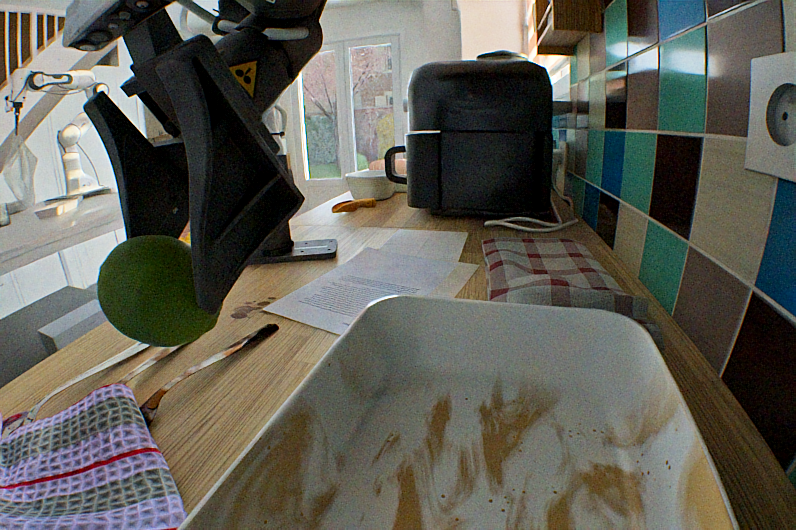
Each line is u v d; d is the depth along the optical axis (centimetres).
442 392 23.4
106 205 121.1
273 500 13.0
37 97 194.5
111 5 10.4
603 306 28.3
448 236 59.5
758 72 15.8
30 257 72.9
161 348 29.2
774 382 15.3
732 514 7.6
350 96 382.2
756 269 18.6
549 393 22.4
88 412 17.6
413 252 52.6
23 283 199.0
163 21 13.6
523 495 15.3
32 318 159.1
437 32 208.7
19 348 128.0
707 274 24.8
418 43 347.0
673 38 27.8
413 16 337.7
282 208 19.1
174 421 20.7
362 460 18.1
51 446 14.6
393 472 17.3
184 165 20.5
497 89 58.8
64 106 221.6
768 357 16.3
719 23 19.7
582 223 65.1
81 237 90.2
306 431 16.1
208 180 14.4
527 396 22.3
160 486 14.2
